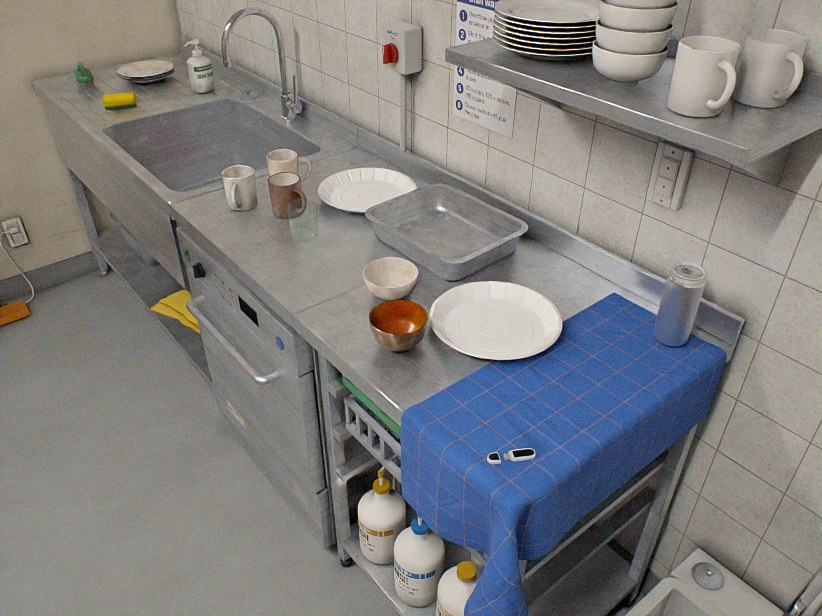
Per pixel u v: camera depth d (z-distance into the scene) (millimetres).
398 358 1286
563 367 1263
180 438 2312
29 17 2535
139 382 2539
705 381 1284
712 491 1528
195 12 2714
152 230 2045
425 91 1789
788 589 1463
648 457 1281
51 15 2577
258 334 1610
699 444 1507
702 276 1232
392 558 1773
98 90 2537
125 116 2322
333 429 1580
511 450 1088
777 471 1373
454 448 1099
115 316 2870
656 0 981
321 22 2046
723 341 1325
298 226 1693
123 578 1892
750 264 1251
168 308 2565
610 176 1424
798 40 992
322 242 1631
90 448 2277
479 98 1639
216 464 2220
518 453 1083
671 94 989
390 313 1335
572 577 1754
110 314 2881
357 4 1877
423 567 1593
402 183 1861
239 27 2469
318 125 2233
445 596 1525
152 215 1982
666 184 1306
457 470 1084
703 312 1336
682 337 1288
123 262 2837
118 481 2165
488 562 1059
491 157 1685
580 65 1178
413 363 1274
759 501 1436
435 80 1741
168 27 2863
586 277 1507
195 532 2012
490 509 1051
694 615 1502
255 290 1519
